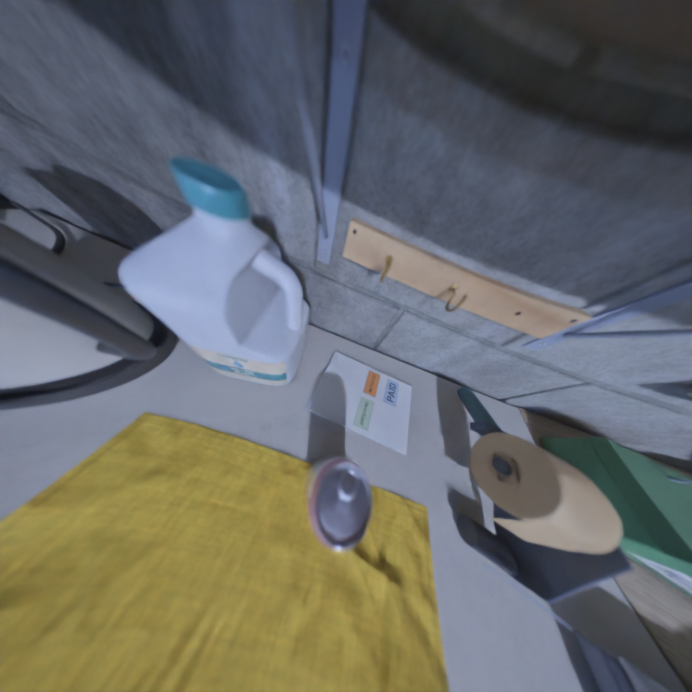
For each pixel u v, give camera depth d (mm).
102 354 222
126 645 167
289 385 310
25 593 171
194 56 181
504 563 240
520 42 141
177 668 167
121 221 345
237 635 177
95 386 230
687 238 190
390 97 159
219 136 209
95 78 217
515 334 297
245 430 254
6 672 160
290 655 179
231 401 270
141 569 181
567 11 124
